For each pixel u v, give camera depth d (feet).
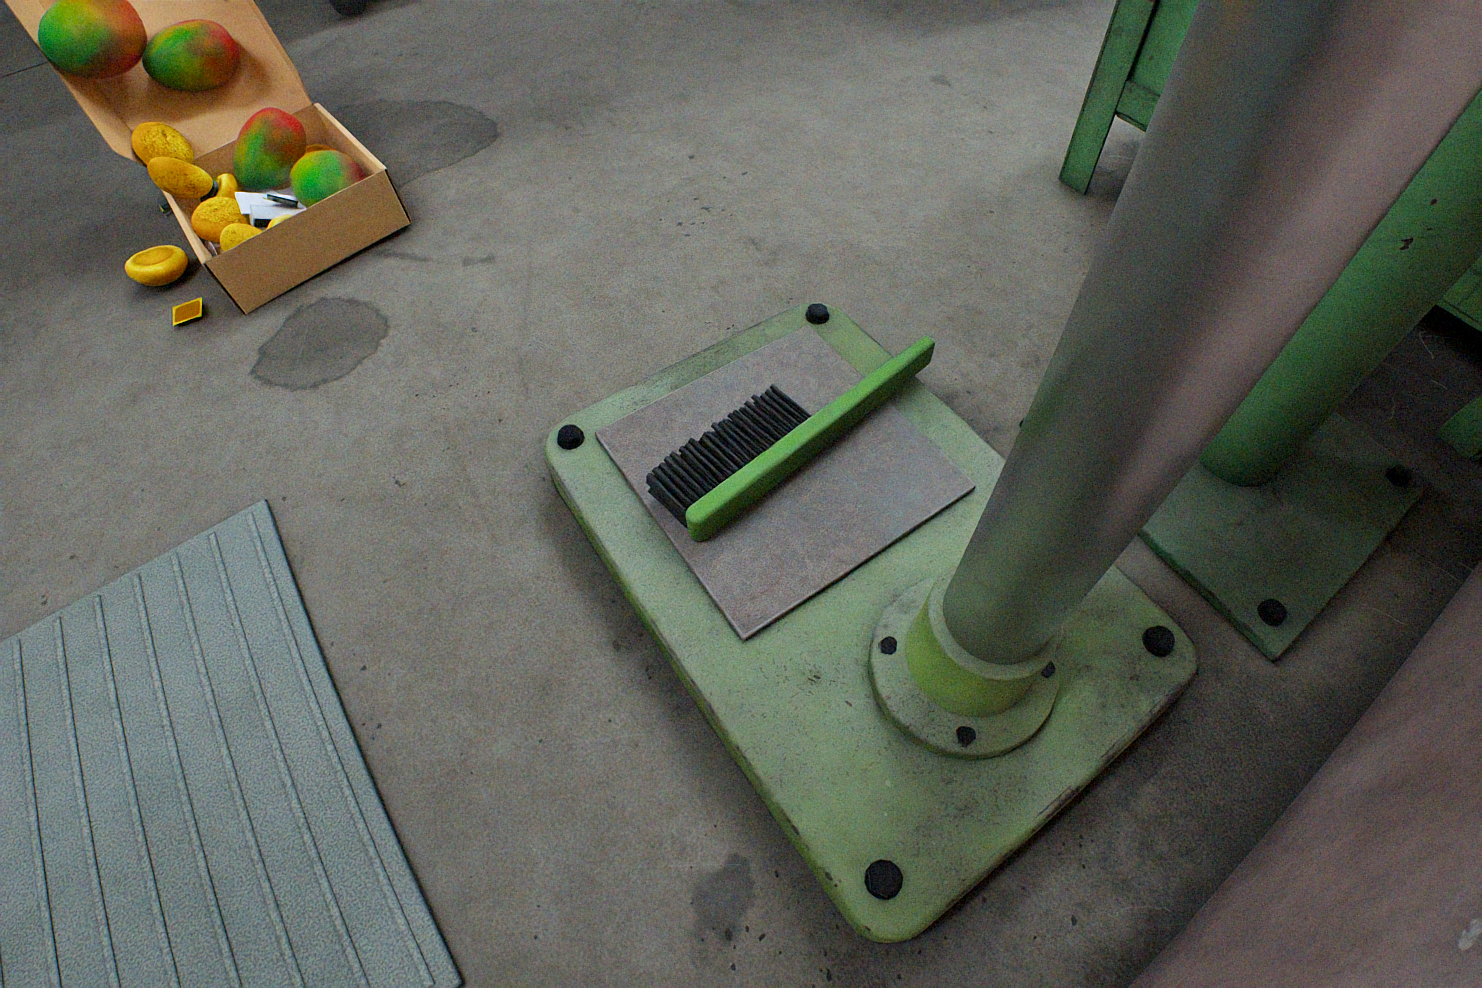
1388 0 0.401
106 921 1.473
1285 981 1.007
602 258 2.869
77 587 2.014
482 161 3.347
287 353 2.597
